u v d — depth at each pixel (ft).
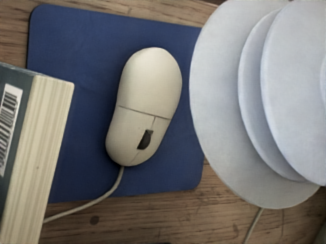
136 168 1.522
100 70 1.379
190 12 1.535
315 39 0.270
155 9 1.458
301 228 2.116
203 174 1.712
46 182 0.726
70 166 1.386
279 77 0.256
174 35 1.502
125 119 1.349
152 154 1.464
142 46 1.443
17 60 1.250
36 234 0.734
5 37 1.220
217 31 0.291
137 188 1.540
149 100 1.347
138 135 1.370
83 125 1.383
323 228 2.197
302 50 0.264
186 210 1.700
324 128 0.267
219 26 0.292
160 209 1.630
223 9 0.299
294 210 2.061
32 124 0.695
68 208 1.426
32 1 1.241
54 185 1.370
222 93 0.282
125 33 1.401
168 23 1.480
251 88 0.271
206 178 1.724
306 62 0.264
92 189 1.445
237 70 0.285
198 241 1.766
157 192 1.591
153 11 1.455
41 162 0.715
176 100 1.423
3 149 0.739
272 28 0.262
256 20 0.302
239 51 0.289
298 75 0.260
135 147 1.389
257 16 0.305
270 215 1.975
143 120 1.357
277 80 0.256
